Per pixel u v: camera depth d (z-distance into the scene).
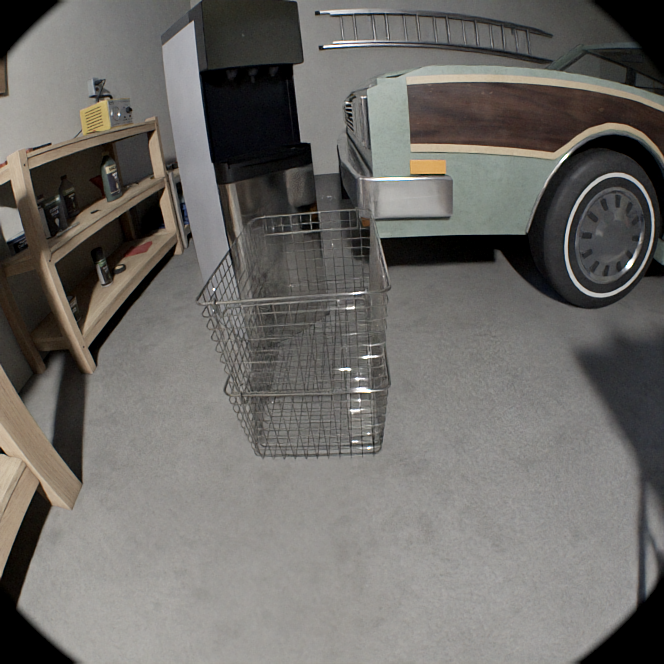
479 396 0.935
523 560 0.539
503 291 1.378
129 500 0.732
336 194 2.825
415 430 0.870
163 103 2.381
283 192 1.012
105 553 0.601
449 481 0.734
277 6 0.759
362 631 0.479
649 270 1.458
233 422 0.944
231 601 0.538
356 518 0.688
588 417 0.800
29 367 1.169
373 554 0.614
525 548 0.560
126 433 0.920
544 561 0.522
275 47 0.824
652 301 1.211
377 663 0.420
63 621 0.427
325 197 2.771
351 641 0.464
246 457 0.845
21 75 0.886
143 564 0.592
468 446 0.805
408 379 1.025
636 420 0.744
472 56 2.857
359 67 3.015
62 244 1.006
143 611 0.497
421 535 0.635
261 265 1.067
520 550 0.559
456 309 1.299
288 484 0.774
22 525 0.617
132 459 0.841
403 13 2.582
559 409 0.846
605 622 0.356
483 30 2.668
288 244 1.092
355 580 0.570
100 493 0.742
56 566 0.544
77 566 0.558
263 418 0.921
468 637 0.433
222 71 0.798
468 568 0.555
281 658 0.439
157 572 0.580
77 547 0.601
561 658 0.333
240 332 1.244
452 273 1.536
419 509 0.687
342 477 0.779
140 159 2.139
